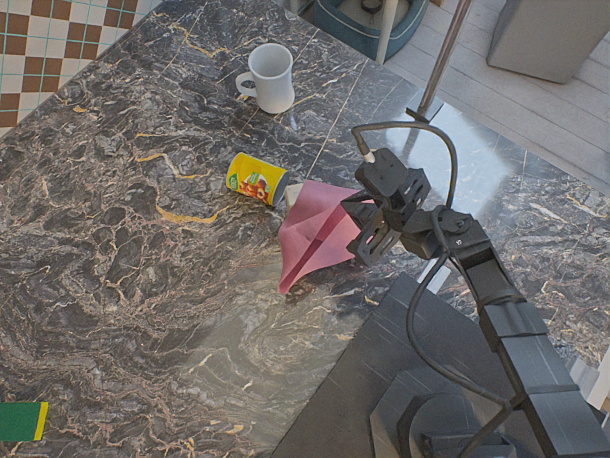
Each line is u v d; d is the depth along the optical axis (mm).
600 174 1843
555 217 852
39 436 720
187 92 974
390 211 535
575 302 792
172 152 918
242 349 770
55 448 718
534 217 853
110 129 941
